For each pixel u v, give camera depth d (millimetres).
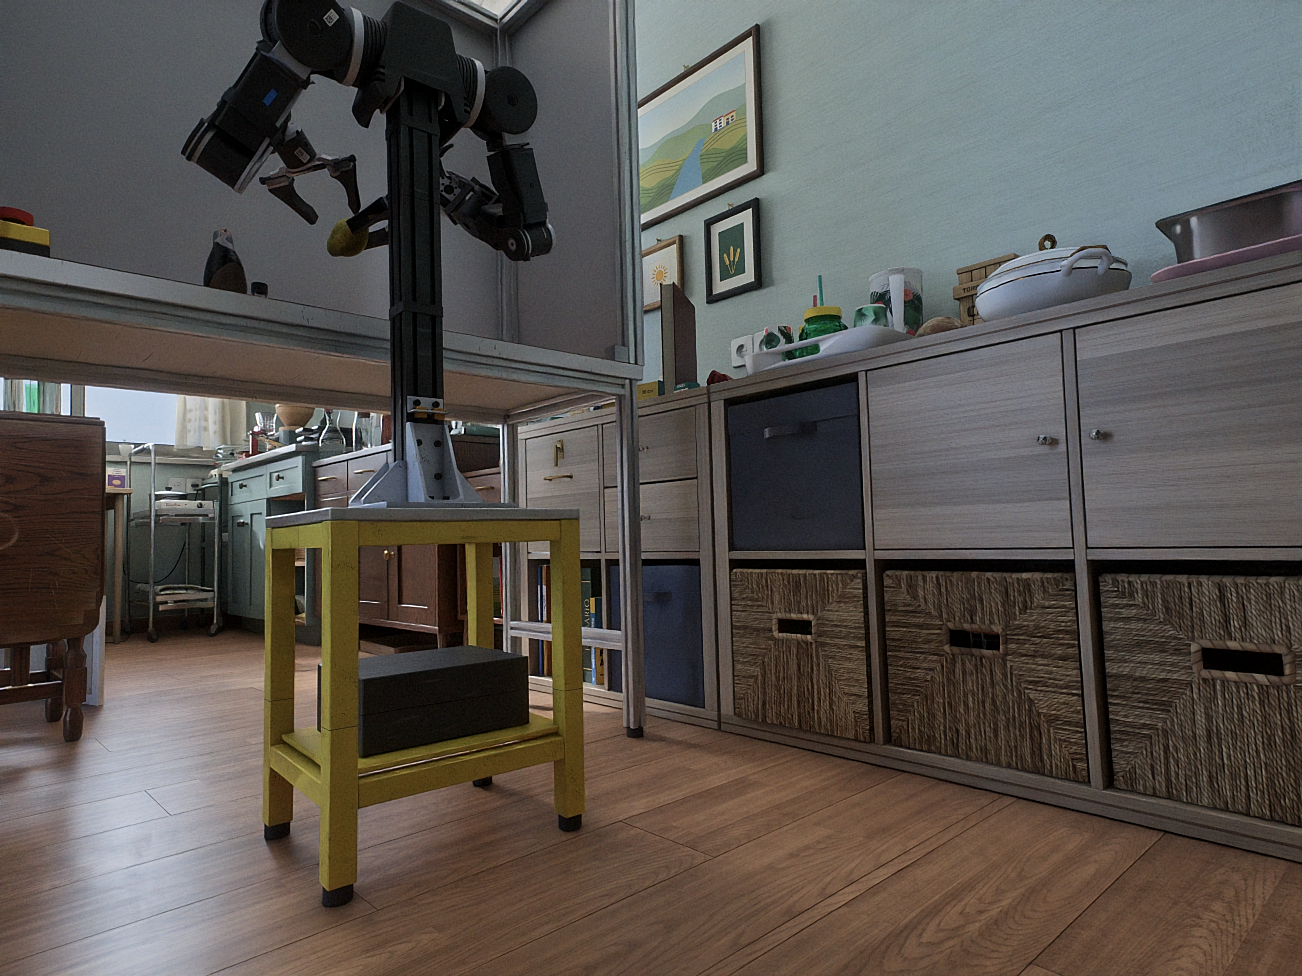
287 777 1070
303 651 3212
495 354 1456
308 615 3359
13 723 2033
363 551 3008
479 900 926
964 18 1754
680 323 1986
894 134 1870
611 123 1807
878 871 976
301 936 860
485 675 1124
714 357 2279
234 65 1695
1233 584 1057
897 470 1391
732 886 942
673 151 2412
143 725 1941
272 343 1202
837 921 854
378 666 1117
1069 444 1185
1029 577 1236
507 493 2032
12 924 927
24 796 1411
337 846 928
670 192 2419
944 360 1332
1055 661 1207
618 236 1719
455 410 1951
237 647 3424
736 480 1674
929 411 1349
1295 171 1335
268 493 3689
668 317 1939
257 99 1102
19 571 1732
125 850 1132
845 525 1476
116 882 1025
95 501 1829
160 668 2884
